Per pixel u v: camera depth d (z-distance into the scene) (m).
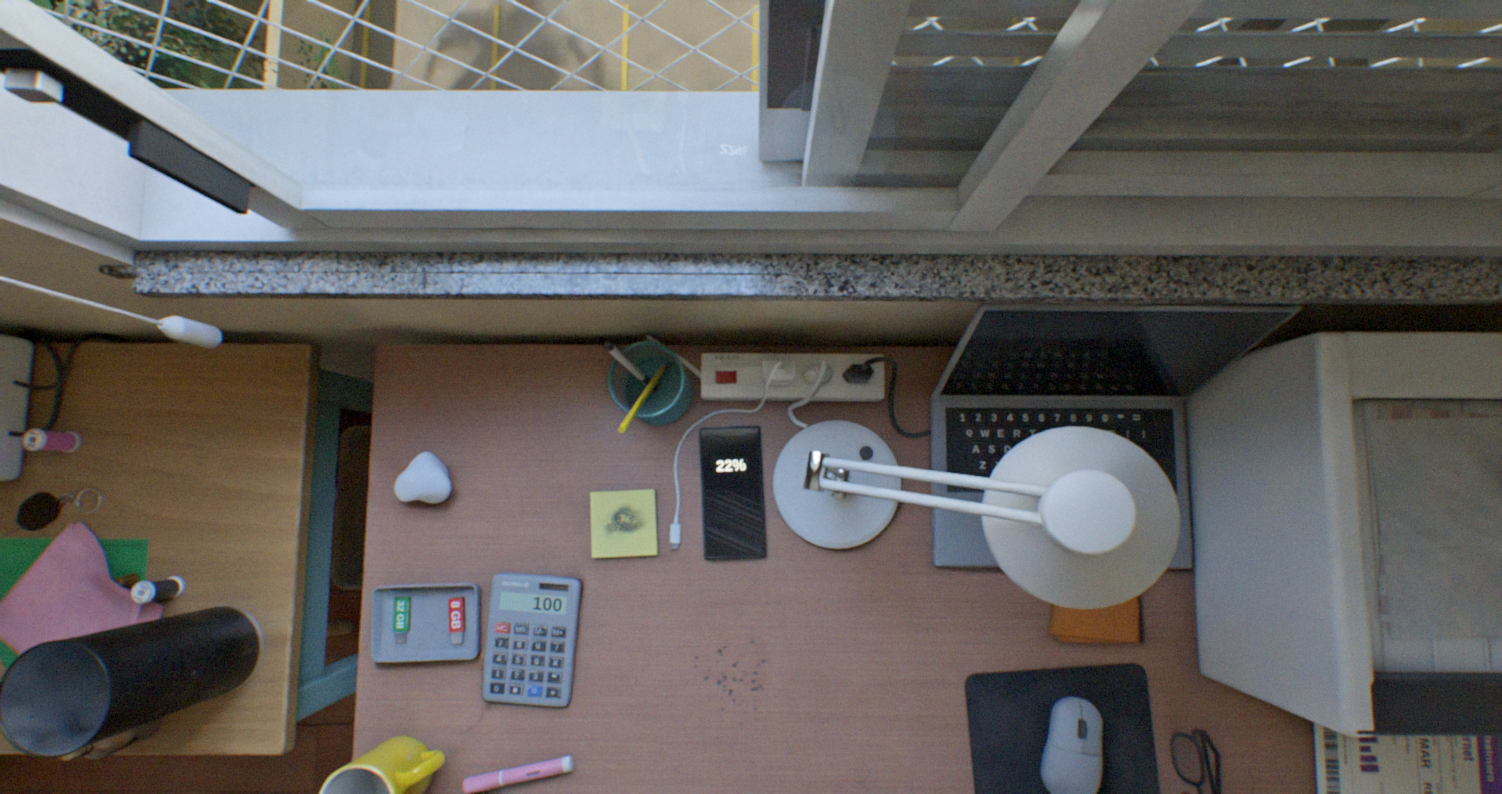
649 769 0.821
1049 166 0.473
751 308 0.760
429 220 0.577
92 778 1.541
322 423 0.948
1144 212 0.598
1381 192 0.585
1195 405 0.835
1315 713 0.653
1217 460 0.795
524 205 0.555
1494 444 0.668
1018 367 0.771
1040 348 0.733
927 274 0.620
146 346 0.871
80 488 0.854
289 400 0.864
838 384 0.832
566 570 0.843
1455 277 0.619
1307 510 0.664
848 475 0.802
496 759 0.822
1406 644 0.654
